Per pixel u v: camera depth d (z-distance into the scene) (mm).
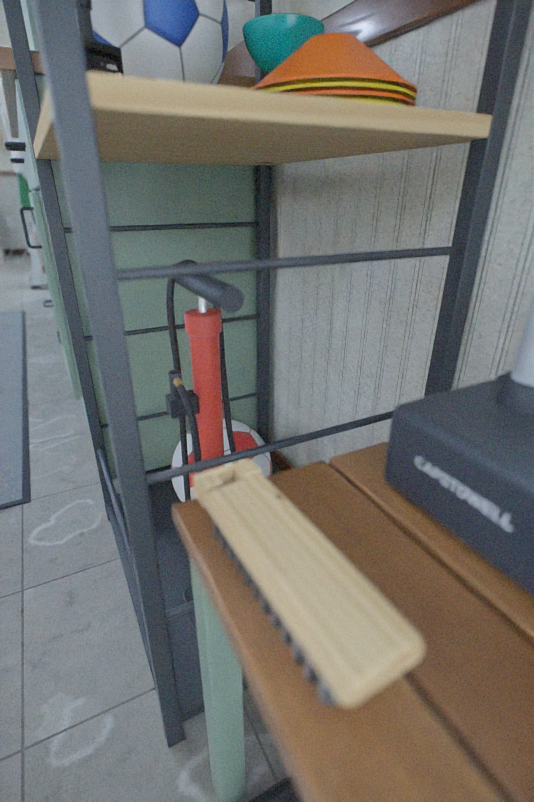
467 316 556
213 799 560
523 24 406
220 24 559
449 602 279
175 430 1059
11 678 700
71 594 846
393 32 559
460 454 299
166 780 578
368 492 384
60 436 1397
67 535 992
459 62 499
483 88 435
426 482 334
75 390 1409
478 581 295
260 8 756
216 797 562
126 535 704
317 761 201
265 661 244
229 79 804
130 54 527
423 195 580
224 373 583
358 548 322
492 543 289
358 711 221
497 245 502
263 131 394
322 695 223
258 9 761
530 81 436
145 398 990
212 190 876
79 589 857
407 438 343
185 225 851
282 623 261
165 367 982
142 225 818
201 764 594
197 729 633
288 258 403
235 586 291
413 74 557
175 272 358
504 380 347
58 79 271
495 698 226
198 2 520
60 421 1489
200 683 634
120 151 580
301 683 233
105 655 734
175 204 855
